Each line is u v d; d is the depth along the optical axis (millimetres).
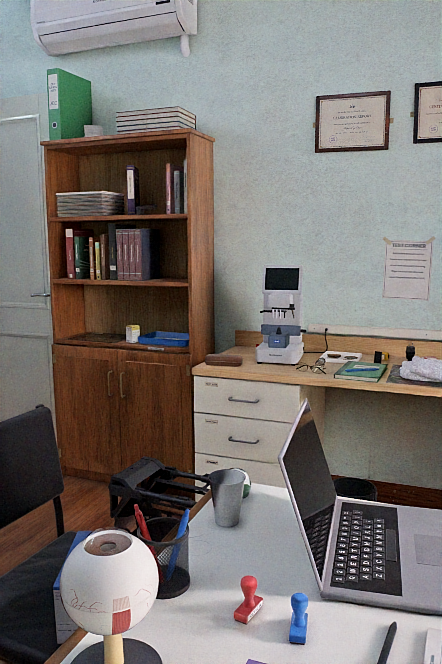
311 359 2553
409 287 2574
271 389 2292
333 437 2819
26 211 3134
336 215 2644
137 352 2785
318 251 2701
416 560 934
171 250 2953
